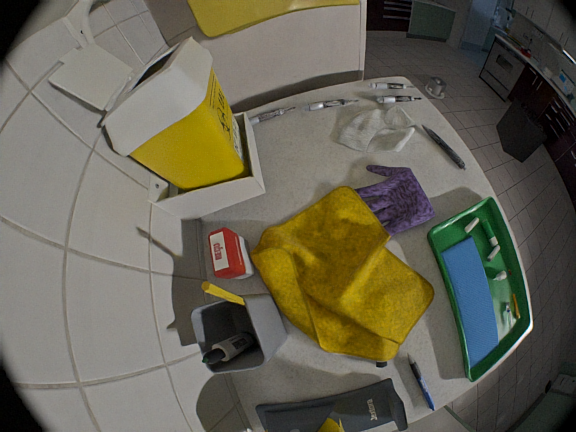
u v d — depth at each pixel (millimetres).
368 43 2141
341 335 226
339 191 297
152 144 140
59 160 68
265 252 259
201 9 172
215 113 170
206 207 259
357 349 214
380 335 200
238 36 323
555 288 580
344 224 279
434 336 202
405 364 195
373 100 377
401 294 224
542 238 808
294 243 273
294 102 406
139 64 180
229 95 475
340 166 323
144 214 186
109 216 130
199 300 243
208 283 116
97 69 79
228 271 211
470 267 221
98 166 120
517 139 960
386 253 259
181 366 148
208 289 114
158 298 167
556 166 840
